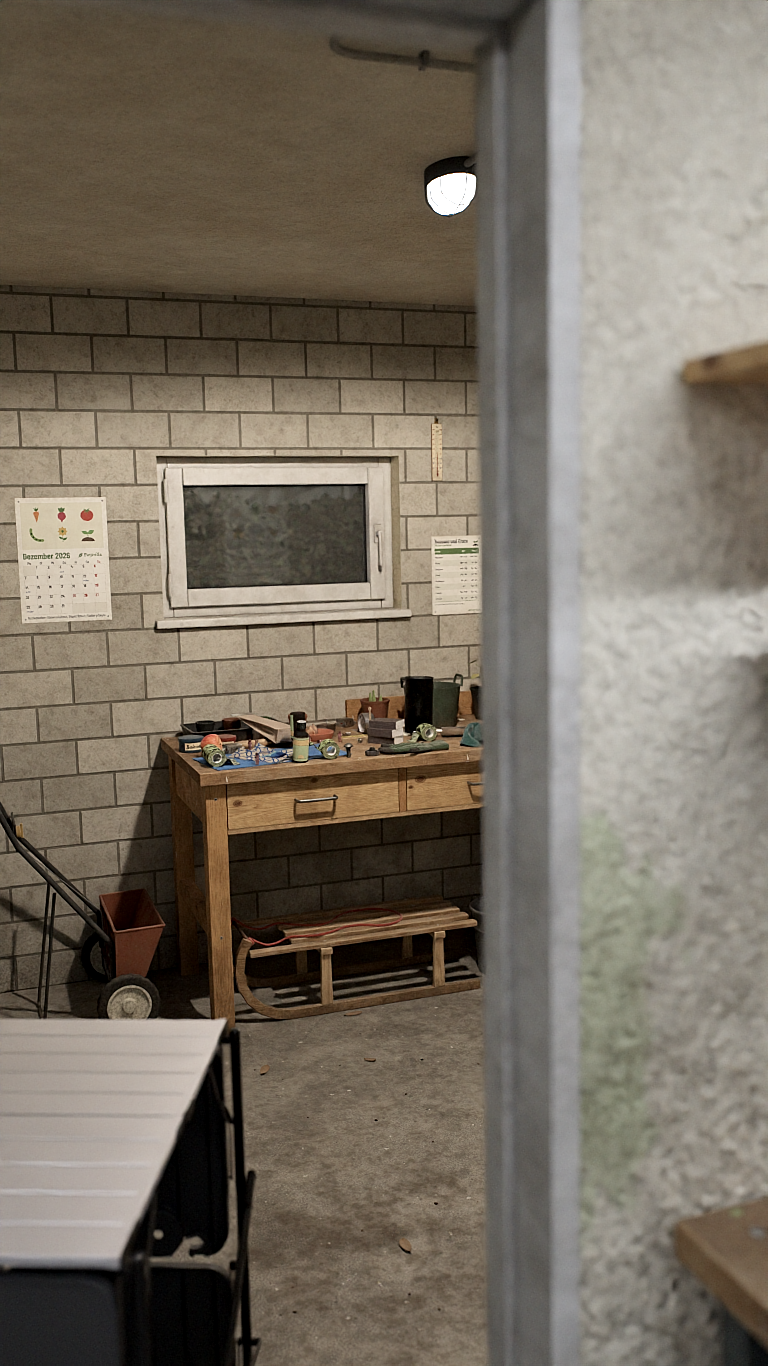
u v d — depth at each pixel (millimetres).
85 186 2809
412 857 4613
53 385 3963
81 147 2527
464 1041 3669
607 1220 1149
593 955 1107
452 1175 2910
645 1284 1175
